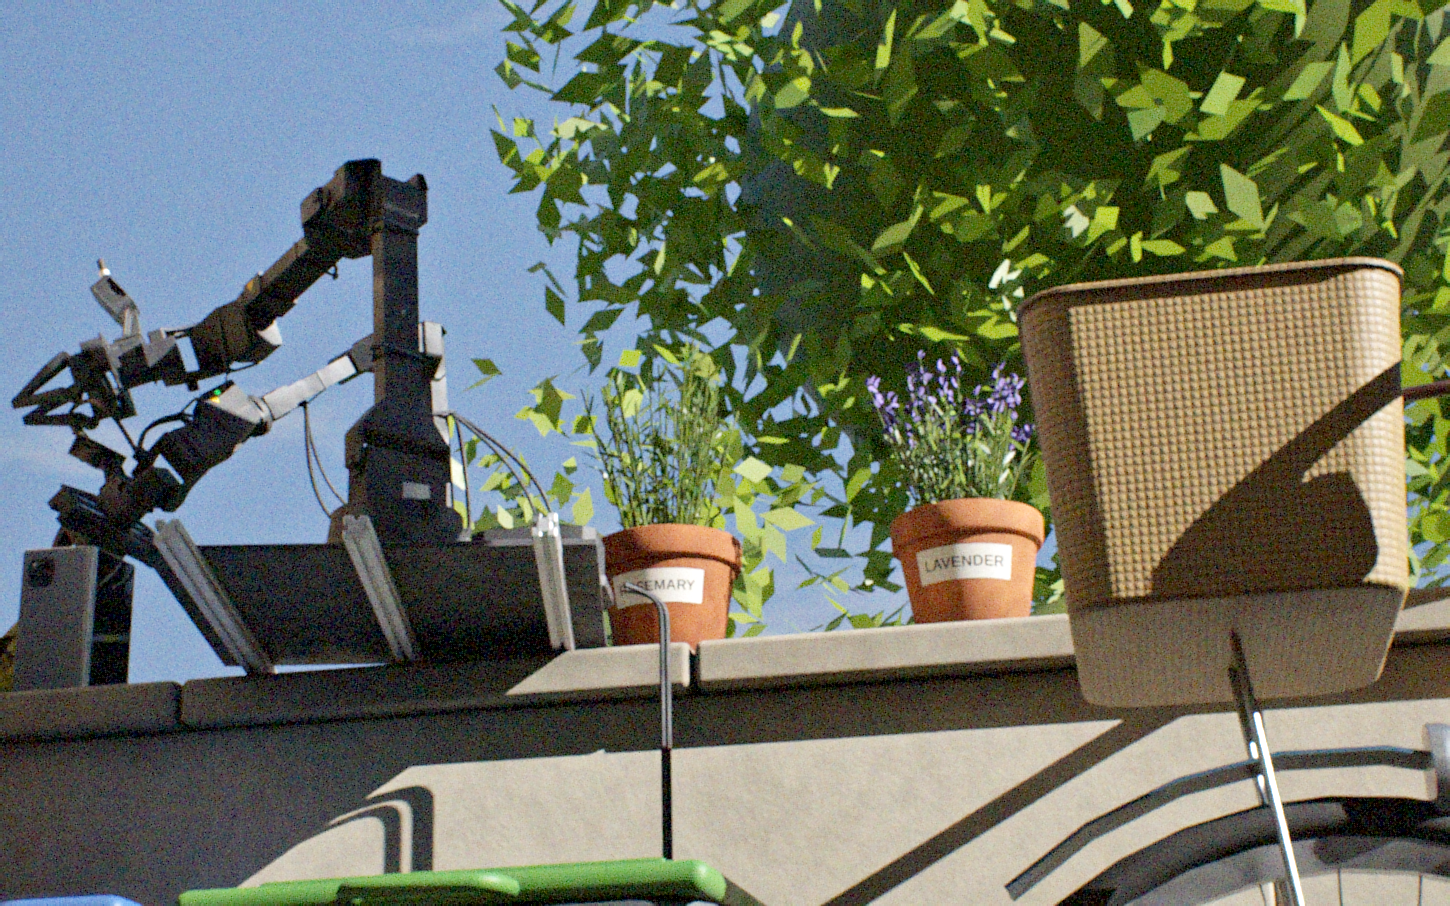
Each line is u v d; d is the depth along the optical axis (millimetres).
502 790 2128
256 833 2160
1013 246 6903
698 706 2118
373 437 2107
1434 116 6314
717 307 8077
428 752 2153
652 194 7678
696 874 1588
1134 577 1573
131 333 2451
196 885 2155
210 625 2104
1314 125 7346
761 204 7571
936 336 7096
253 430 2445
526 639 2177
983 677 2076
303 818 2156
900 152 7416
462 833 2122
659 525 2210
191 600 2026
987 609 2146
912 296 7705
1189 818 2000
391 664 2165
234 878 2150
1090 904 1651
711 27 7100
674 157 7917
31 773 2224
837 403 6964
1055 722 2050
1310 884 1963
